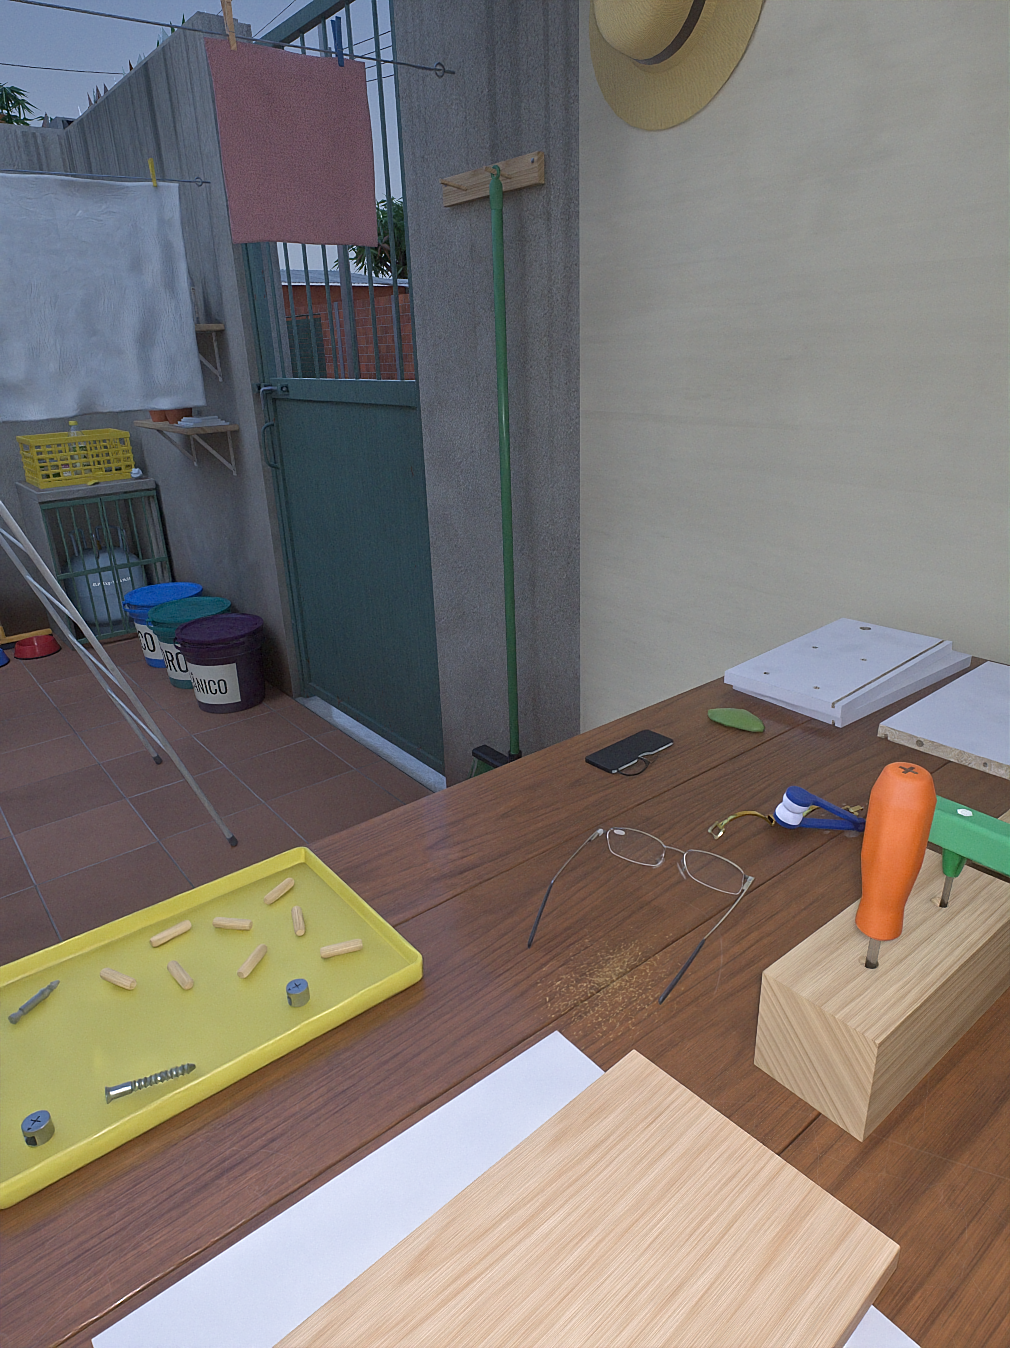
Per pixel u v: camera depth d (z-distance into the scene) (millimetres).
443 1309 369
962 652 1140
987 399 1037
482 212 1664
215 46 1361
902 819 436
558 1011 555
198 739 2833
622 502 1564
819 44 1086
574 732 1853
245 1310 386
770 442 1289
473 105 1608
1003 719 903
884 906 460
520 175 1536
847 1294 369
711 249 1285
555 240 1531
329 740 2789
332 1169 454
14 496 3830
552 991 572
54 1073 518
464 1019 551
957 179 1002
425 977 589
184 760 2690
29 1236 425
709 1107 461
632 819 771
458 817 786
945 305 1047
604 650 1708
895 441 1139
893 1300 383
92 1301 395
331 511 2607
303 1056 527
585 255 1484
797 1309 364
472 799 816
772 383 1261
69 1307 393
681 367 1383
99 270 2467
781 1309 364
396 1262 389
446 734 2301
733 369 1308
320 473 2601
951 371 1061
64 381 2487
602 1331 359
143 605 3356
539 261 1575
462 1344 356
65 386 2493
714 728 943
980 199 989
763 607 1376
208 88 2439
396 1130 475
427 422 1996
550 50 1430
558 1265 385
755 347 1268
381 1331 362
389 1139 470
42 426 3825
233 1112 490
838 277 1143
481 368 1788
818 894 659
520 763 881
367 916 640
